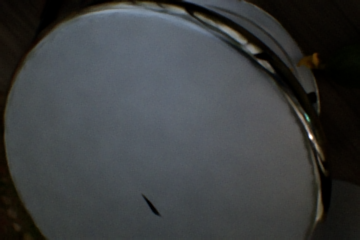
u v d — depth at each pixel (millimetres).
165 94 180
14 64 428
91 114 201
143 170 205
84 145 213
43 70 201
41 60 198
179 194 202
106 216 231
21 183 248
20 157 238
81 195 232
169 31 165
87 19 178
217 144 181
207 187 194
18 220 1804
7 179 1702
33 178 242
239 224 196
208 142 182
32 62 201
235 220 196
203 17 159
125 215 225
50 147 224
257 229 193
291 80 159
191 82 172
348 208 290
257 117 167
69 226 249
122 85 186
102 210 230
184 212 207
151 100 184
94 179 221
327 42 298
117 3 171
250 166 179
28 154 234
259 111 166
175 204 206
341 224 269
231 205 193
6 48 422
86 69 190
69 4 369
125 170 209
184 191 200
